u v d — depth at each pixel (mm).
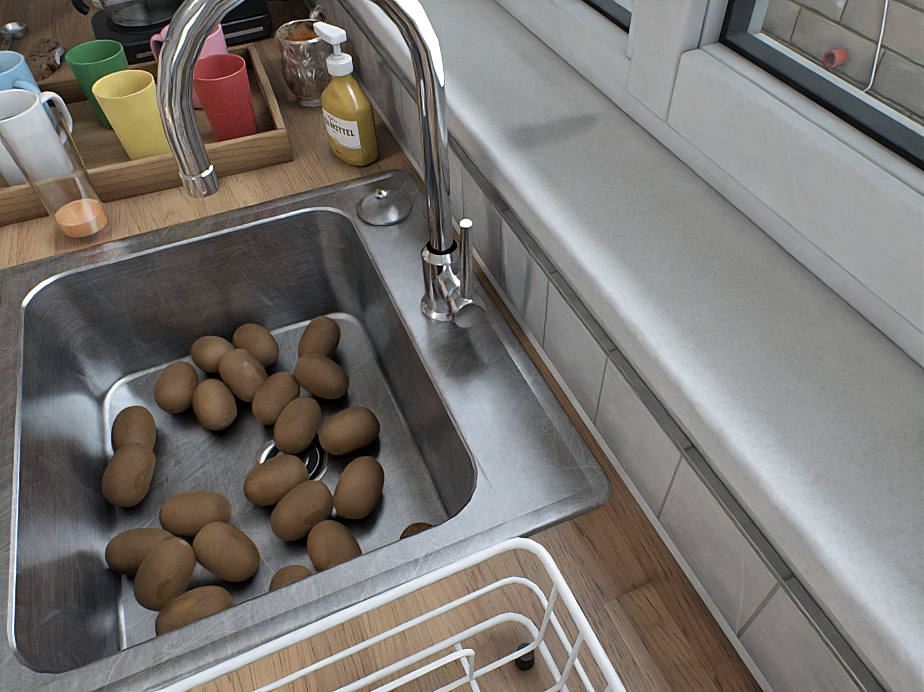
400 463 787
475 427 609
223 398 807
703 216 536
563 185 569
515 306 700
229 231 815
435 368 657
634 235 522
